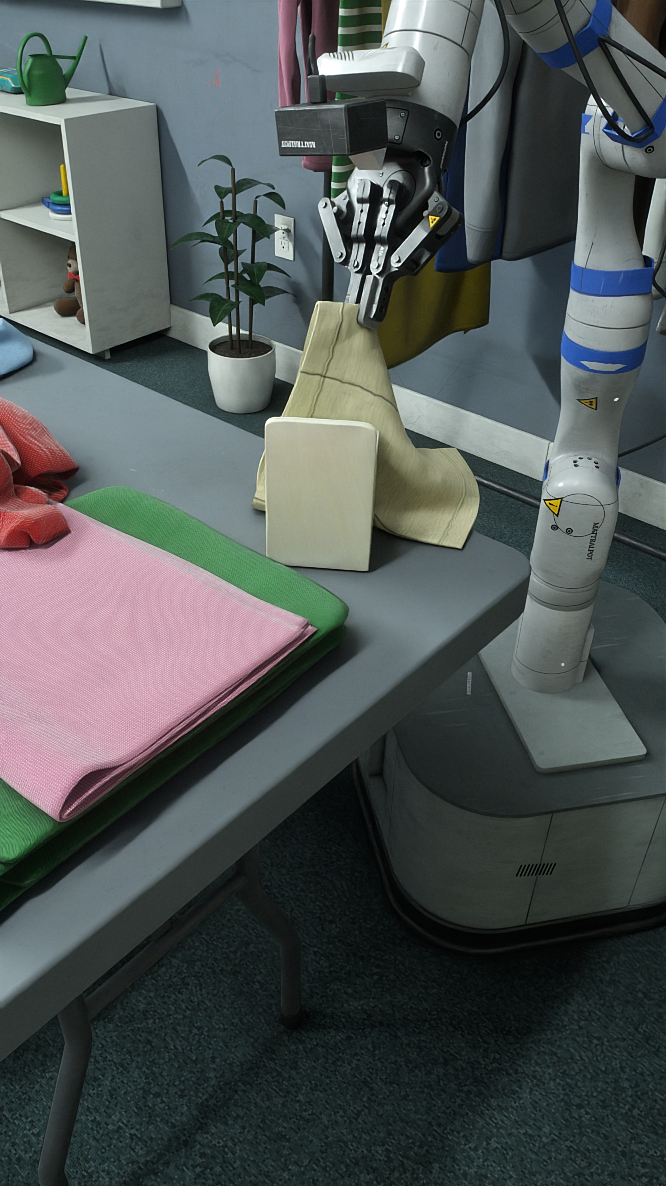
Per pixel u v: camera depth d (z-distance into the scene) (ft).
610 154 3.049
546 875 4.048
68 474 2.854
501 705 4.257
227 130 8.449
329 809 5.016
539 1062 3.937
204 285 9.547
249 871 3.151
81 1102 3.758
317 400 2.529
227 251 8.324
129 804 1.830
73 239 8.956
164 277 9.759
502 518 7.392
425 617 2.394
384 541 2.668
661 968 4.300
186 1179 3.538
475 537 2.696
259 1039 3.993
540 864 3.989
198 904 3.068
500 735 4.105
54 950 1.620
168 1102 3.770
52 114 8.326
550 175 5.371
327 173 6.561
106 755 1.760
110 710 1.875
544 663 4.182
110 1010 4.079
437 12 2.242
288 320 9.000
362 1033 4.026
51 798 1.660
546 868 4.015
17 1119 3.696
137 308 9.655
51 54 8.625
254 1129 3.694
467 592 2.483
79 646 2.035
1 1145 3.614
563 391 3.666
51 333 9.775
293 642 2.086
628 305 3.283
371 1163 3.602
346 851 4.798
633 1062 3.942
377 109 2.128
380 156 2.281
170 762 1.910
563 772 3.939
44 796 1.667
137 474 2.938
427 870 4.151
